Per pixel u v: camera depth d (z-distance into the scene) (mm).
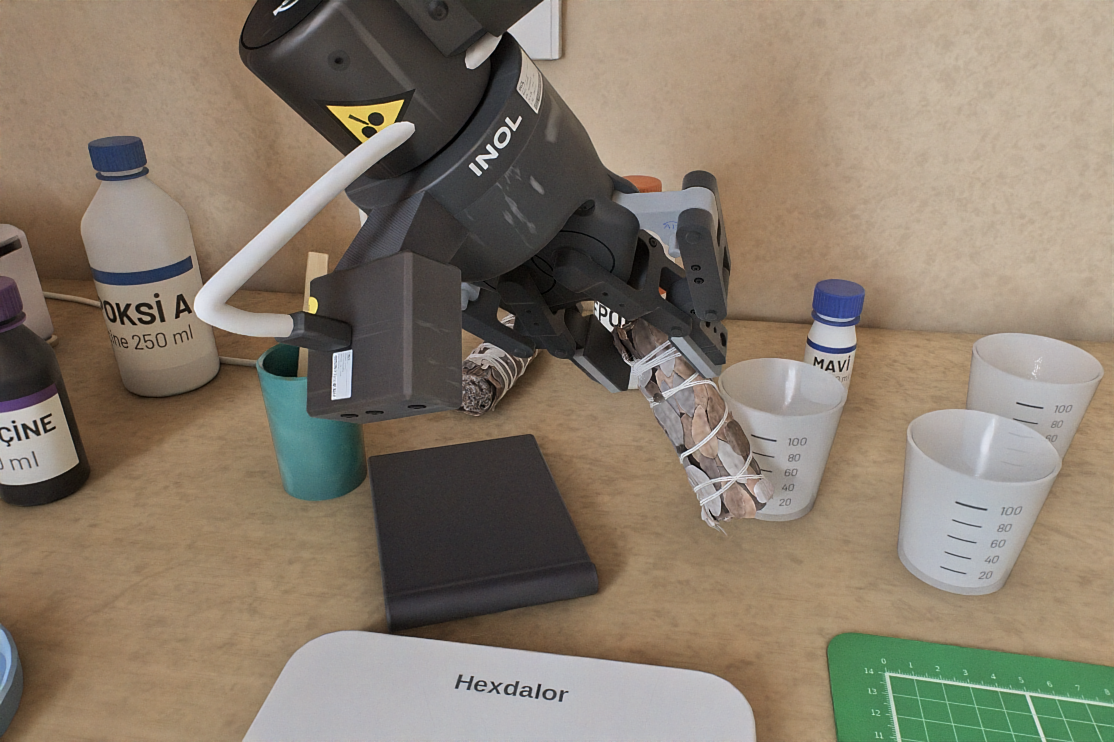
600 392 532
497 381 500
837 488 441
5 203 709
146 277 490
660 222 300
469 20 242
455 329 243
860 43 553
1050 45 537
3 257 540
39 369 407
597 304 521
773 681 329
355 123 248
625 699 299
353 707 296
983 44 543
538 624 356
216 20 612
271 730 288
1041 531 409
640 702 298
